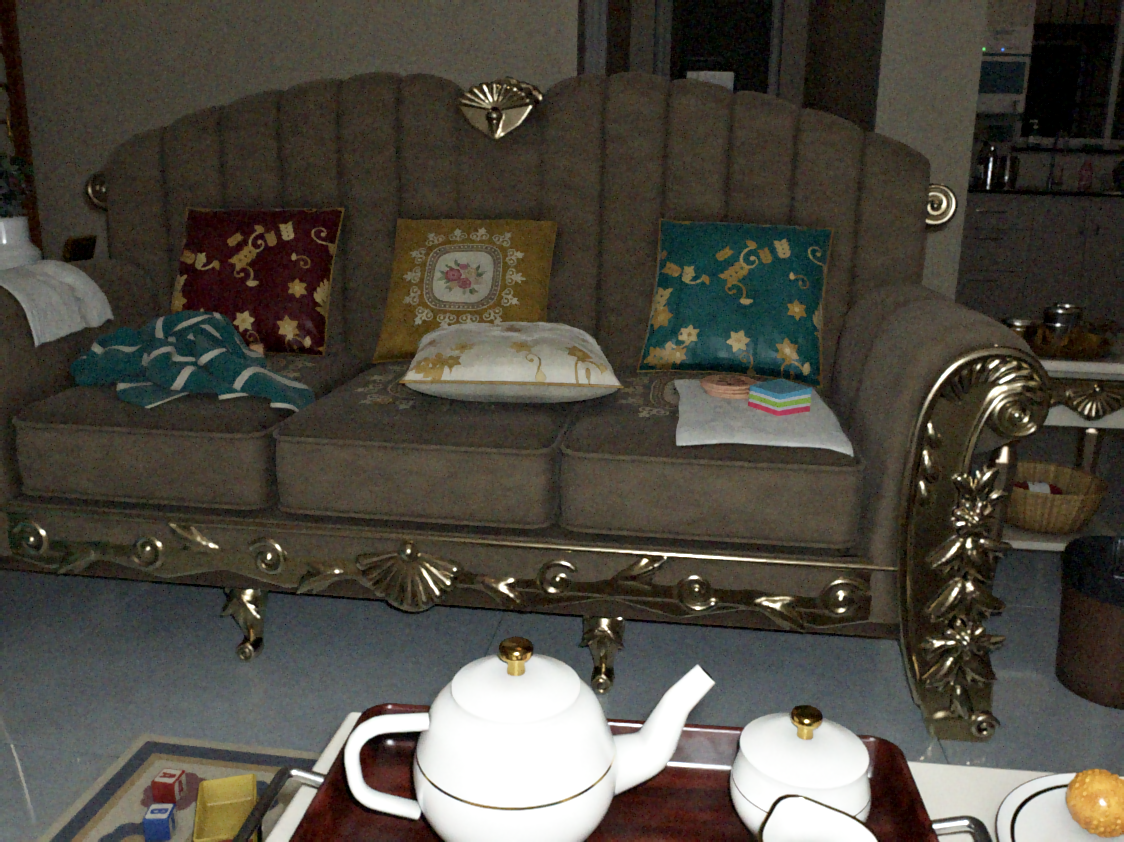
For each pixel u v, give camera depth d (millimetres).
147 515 1627
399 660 1739
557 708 557
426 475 1536
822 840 507
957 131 3312
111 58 3653
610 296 2154
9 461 1664
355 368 2032
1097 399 1801
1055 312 1812
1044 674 1718
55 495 1642
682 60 8158
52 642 1772
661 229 2071
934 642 1469
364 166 2159
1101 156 5640
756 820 576
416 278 2035
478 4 3420
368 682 1661
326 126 2146
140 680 1648
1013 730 1540
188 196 2189
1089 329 2087
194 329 1743
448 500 1544
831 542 1477
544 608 1609
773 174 2021
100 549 1658
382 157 2153
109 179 2179
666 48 5933
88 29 3636
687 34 8098
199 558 1636
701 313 1922
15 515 1669
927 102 3301
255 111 2148
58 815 1289
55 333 1780
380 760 690
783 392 1590
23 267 1845
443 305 2009
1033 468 2153
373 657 1747
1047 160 5689
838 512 1458
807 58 5623
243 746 1457
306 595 1998
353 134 2145
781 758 576
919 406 1382
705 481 1476
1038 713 1590
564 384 1595
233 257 2080
